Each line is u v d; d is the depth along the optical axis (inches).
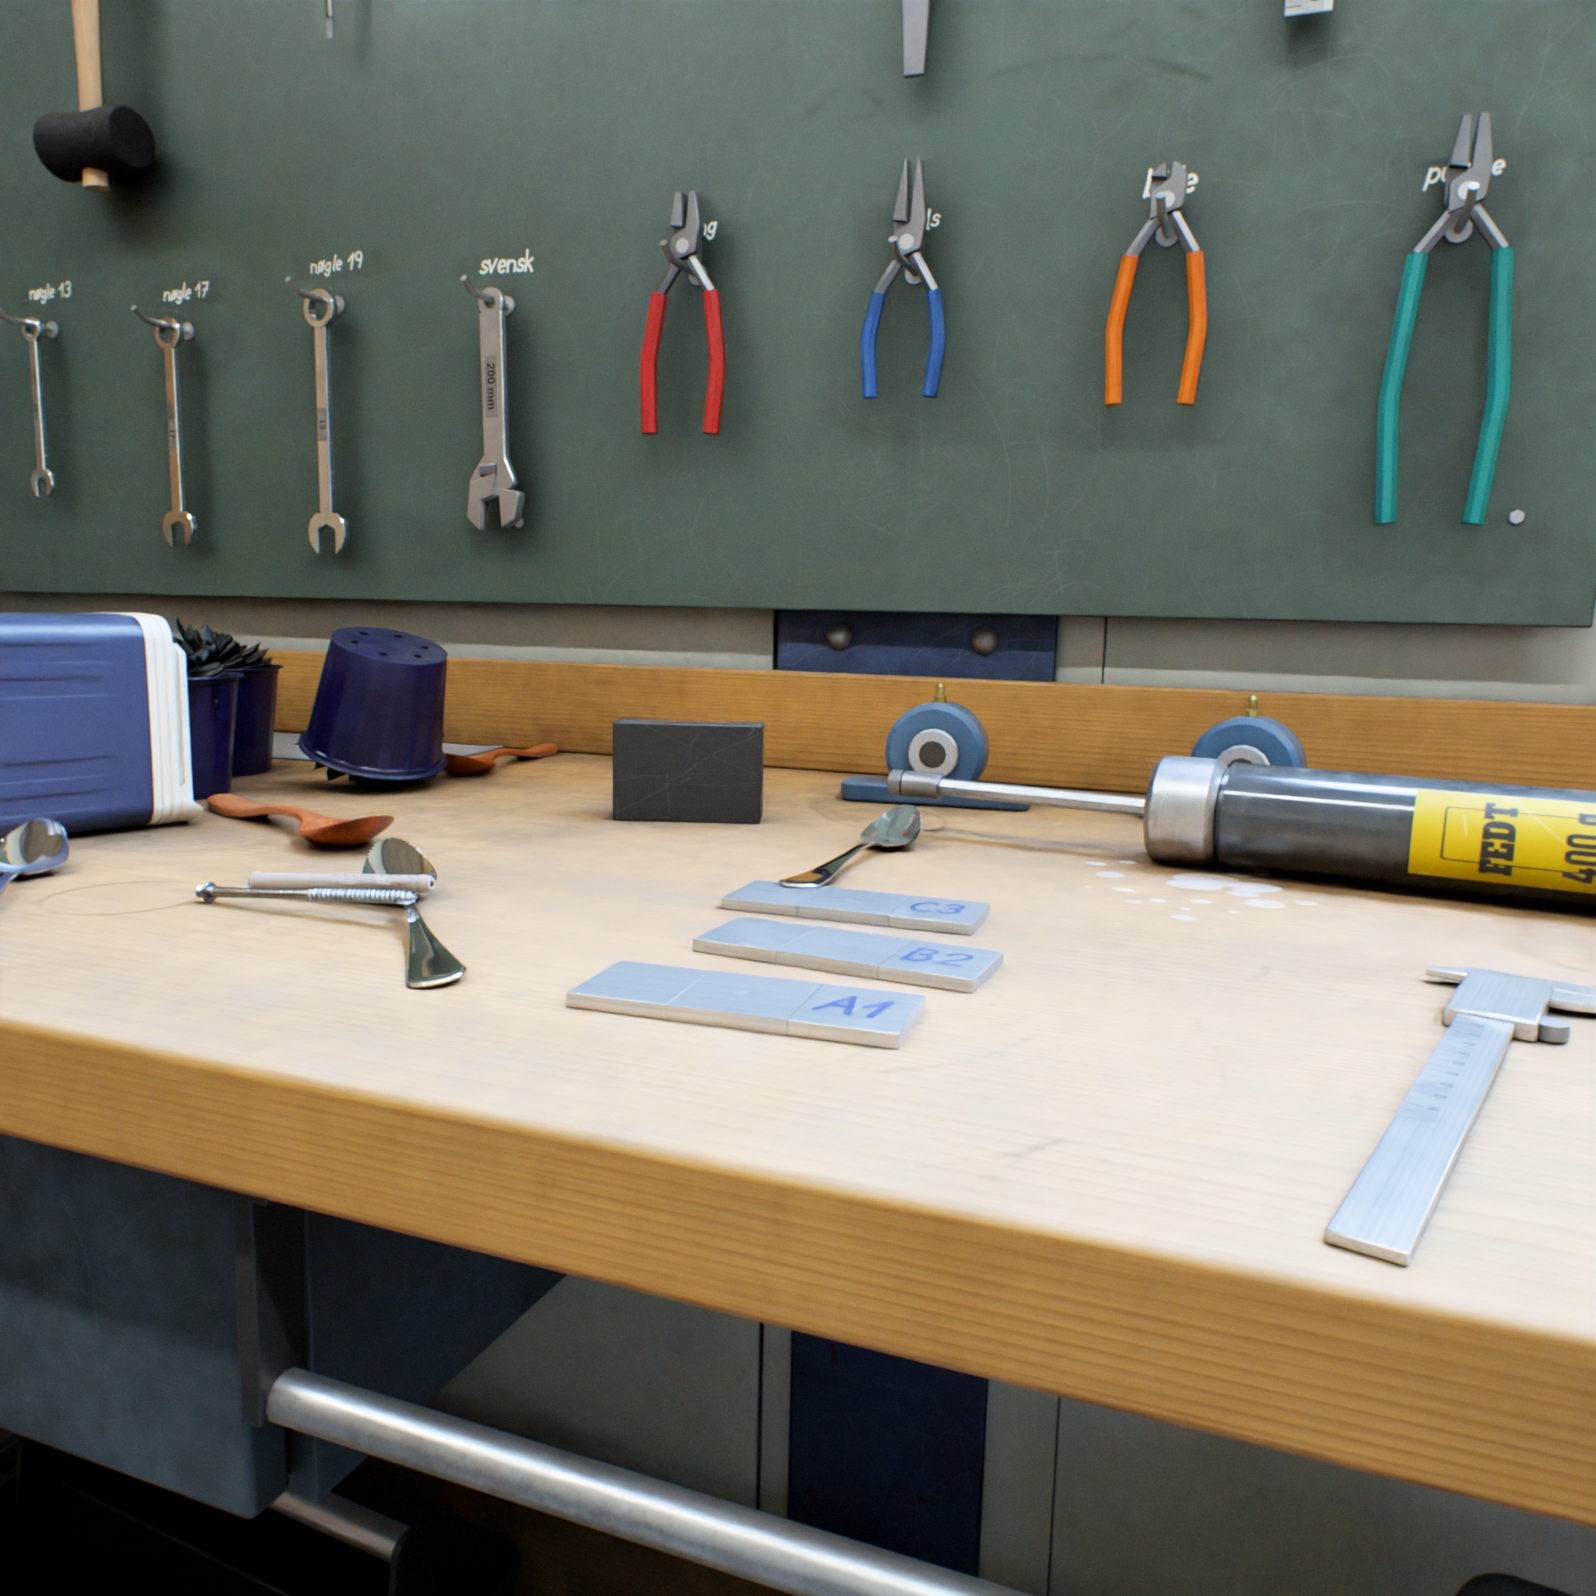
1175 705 34.98
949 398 35.91
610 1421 46.82
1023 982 17.00
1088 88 33.45
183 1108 13.71
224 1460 15.89
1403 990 17.05
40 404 47.85
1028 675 36.98
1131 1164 11.39
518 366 40.97
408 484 43.18
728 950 17.92
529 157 39.83
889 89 35.38
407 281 42.12
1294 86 31.65
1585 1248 10.03
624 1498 12.90
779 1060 13.82
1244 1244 9.97
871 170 35.87
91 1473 41.73
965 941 19.08
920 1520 42.28
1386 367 30.85
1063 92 33.69
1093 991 16.66
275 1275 14.51
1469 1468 9.21
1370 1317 9.33
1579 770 31.56
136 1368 16.28
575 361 40.18
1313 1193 10.89
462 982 16.40
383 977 16.54
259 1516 41.92
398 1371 17.96
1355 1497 36.95
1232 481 33.41
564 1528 43.61
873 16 35.28
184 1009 15.06
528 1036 14.40
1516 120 30.02
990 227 34.86
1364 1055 14.43
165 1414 16.19
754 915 20.40
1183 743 35.04
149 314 46.45
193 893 21.00
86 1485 41.57
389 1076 13.08
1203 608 34.11
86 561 49.29
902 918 19.75
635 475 39.93
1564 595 30.94
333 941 18.23
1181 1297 9.85
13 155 47.89
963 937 19.31
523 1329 47.78
